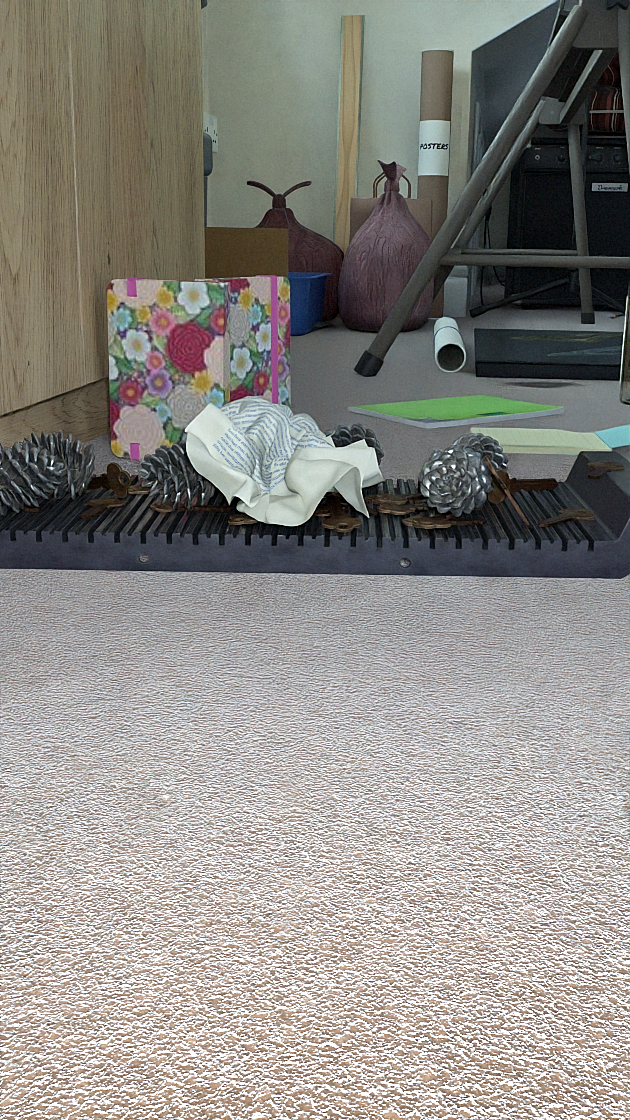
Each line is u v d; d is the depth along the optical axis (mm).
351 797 410
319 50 2823
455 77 2794
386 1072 274
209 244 1455
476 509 744
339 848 376
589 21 1547
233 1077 272
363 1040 285
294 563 680
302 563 680
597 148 3140
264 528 699
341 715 481
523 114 1573
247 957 318
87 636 571
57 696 496
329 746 451
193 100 1271
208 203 2961
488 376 1664
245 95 2879
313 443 771
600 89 3079
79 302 950
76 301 943
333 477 683
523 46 3137
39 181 852
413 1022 292
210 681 516
